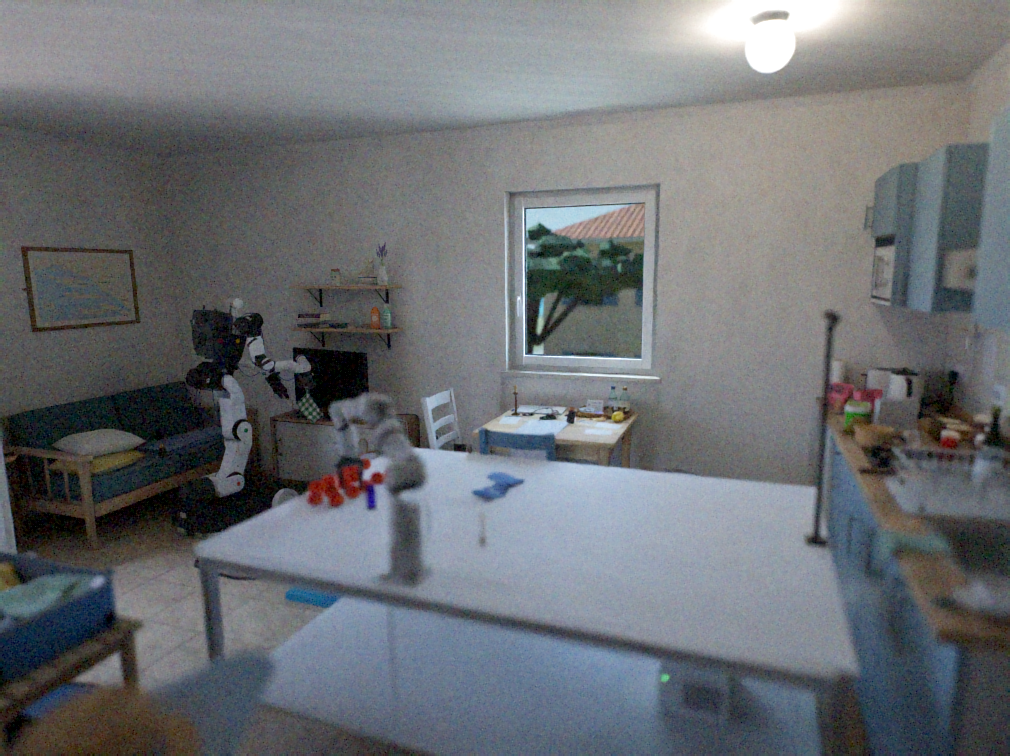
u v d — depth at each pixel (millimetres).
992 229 1993
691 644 1514
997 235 1950
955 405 3242
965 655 1330
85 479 3825
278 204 4799
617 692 2179
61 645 1991
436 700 2148
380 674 2290
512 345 4446
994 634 1303
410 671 2306
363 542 2102
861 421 2870
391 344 4654
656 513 2326
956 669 1340
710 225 3802
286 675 2291
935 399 3546
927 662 1534
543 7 2291
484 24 2442
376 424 2169
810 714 2061
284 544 2093
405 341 4612
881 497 2087
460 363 4491
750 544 2055
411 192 4419
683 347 3961
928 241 2699
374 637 2524
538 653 2406
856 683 2375
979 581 1419
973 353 2987
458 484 2669
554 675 2274
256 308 5013
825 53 2812
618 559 1958
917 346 3536
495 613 1671
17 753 908
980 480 2167
